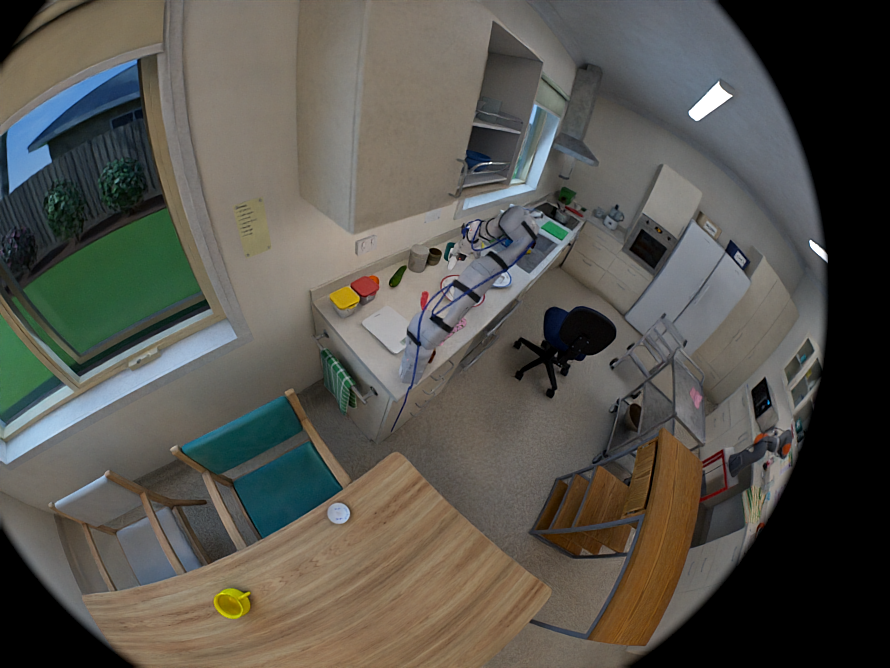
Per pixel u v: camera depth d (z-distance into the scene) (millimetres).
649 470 589
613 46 793
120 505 486
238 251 807
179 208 668
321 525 646
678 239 1765
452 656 257
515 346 2196
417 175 690
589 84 1508
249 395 1306
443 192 820
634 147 2090
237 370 1131
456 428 1662
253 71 480
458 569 544
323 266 1135
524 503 1243
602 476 950
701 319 1635
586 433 1594
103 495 420
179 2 208
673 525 309
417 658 263
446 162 733
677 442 597
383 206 681
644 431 1090
